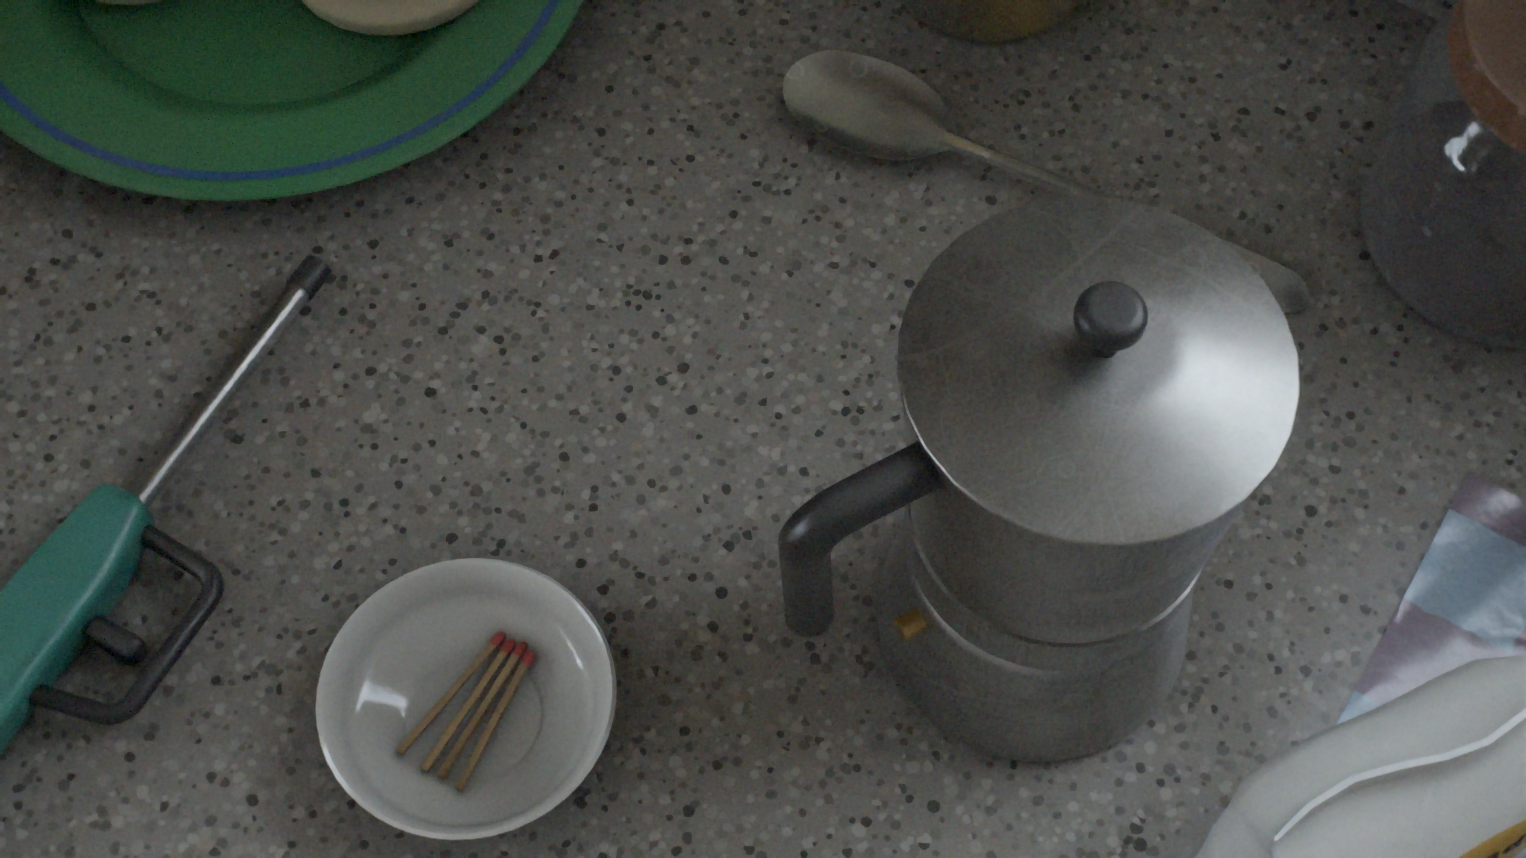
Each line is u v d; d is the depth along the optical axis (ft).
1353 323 2.485
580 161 2.583
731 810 2.209
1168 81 2.645
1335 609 2.318
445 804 2.183
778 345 2.466
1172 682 2.246
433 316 2.481
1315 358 2.463
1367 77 2.649
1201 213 2.555
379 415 2.420
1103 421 1.783
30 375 2.441
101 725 2.247
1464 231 2.478
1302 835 1.731
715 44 2.666
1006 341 1.820
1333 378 2.451
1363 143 2.603
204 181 2.494
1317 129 2.612
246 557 2.337
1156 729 2.253
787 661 2.285
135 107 2.553
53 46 2.595
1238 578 2.334
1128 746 2.244
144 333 2.468
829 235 2.537
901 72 2.617
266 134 2.534
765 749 2.239
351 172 2.500
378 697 2.237
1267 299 1.869
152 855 2.182
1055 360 1.806
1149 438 1.782
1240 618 2.312
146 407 2.423
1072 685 2.090
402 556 2.339
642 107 2.621
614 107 2.621
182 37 2.649
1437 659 2.289
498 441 2.406
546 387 2.438
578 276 2.508
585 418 2.420
